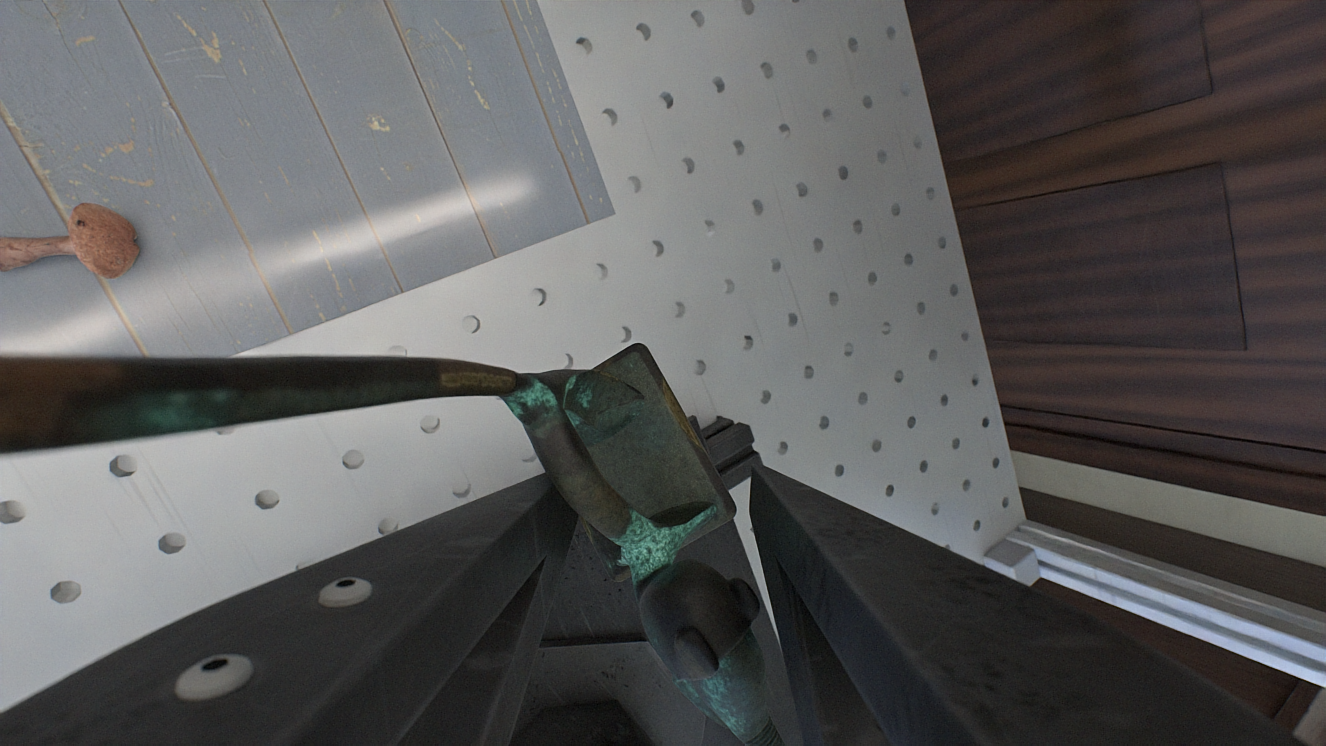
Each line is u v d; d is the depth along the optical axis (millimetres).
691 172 484
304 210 365
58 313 319
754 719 91
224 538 361
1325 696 761
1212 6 762
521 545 78
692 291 490
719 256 499
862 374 577
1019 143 1028
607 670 417
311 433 377
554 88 427
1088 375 1107
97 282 326
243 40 347
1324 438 854
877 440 596
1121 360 1045
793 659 81
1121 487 1147
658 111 467
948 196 613
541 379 88
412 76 387
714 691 86
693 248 488
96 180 323
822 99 536
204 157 343
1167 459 1035
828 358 557
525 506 81
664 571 94
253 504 366
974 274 1212
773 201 519
